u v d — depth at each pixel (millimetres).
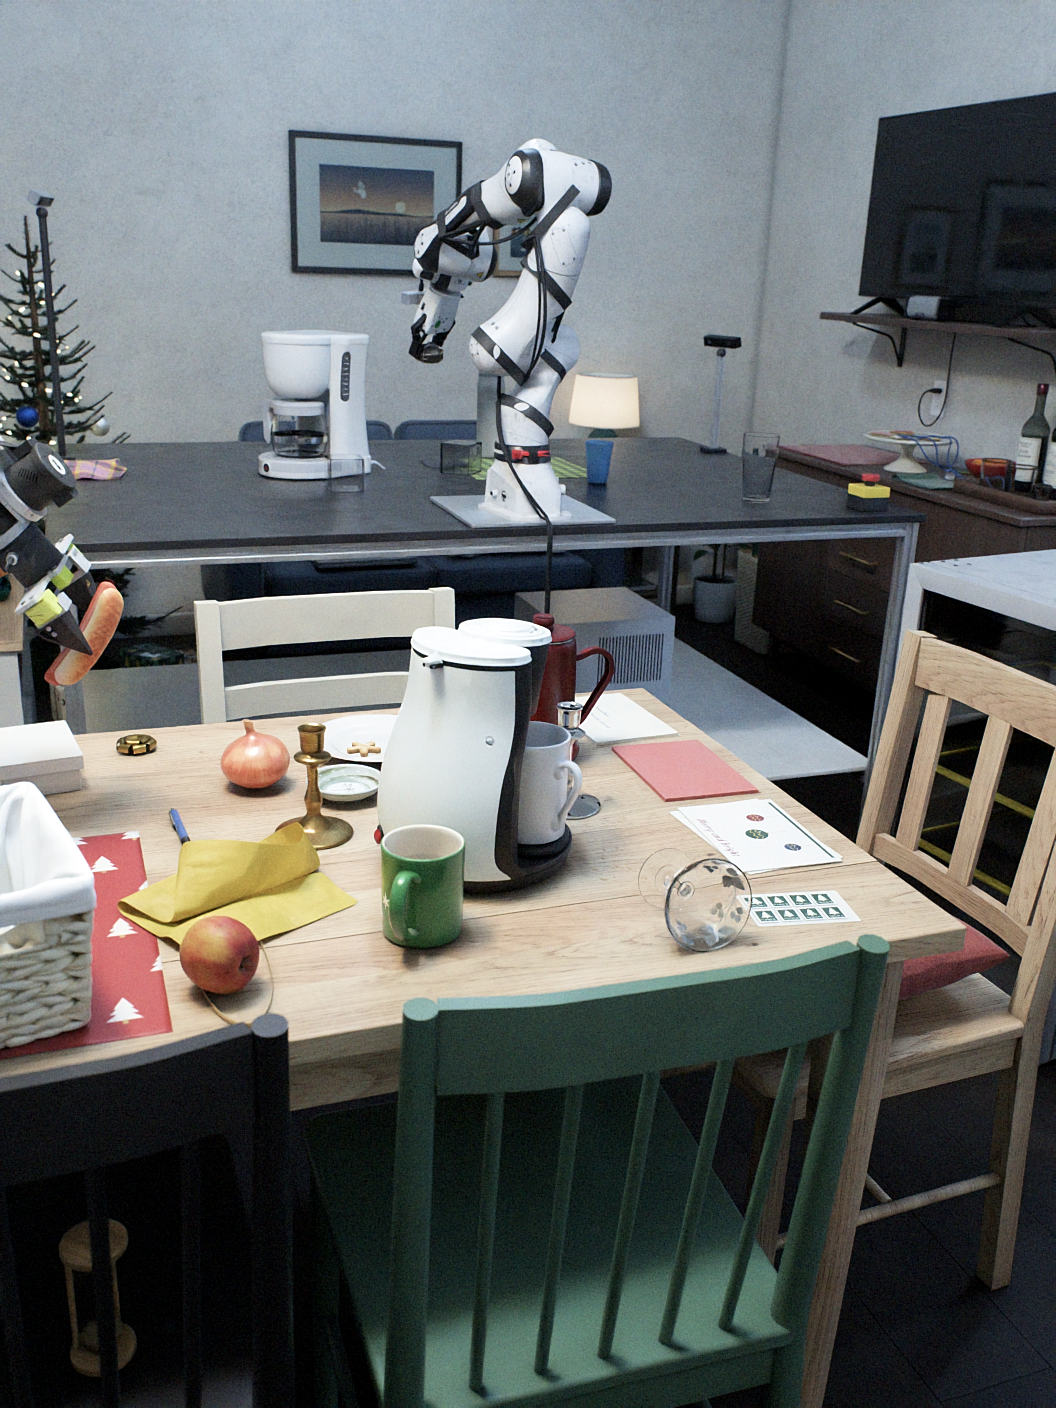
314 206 4489
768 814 1561
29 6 4023
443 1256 1255
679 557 5454
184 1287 948
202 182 4354
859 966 1018
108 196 4271
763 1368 1204
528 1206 1326
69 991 1068
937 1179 2071
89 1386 1098
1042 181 3513
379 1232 1283
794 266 4953
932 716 1889
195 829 1469
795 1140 2151
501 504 2703
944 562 2486
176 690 3515
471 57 4517
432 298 2956
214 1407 1083
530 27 4552
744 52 4842
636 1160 1027
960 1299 1830
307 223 4500
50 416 4147
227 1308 1184
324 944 1236
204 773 1626
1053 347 3714
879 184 4189
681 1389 1178
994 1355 1737
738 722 3435
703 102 4851
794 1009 997
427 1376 1120
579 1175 1374
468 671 1284
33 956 1040
